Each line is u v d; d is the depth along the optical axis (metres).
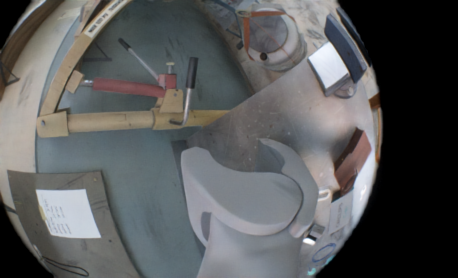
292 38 0.545
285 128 0.276
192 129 0.726
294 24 0.505
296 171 0.073
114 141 0.529
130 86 0.431
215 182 0.083
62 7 0.544
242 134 0.389
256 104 0.343
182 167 0.110
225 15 0.961
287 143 0.273
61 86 0.306
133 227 0.432
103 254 0.305
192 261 0.454
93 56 0.600
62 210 0.305
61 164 0.385
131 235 0.413
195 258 0.467
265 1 0.833
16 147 0.250
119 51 0.690
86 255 0.260
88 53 0.590
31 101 0.356
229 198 0.068
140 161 0.551
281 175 0.075
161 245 0.443
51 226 0.235
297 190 0.058
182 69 0.859
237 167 0.406
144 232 0.441
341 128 0.146
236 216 0.056
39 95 0.390
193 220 0.111
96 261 0.267
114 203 0.440
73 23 0.584
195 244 0.502
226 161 0.445
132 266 0.329
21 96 0.311
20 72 0.300
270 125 0.312
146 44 0.805
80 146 0.452
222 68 1.092
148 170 0.553
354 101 0.102
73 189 0.368
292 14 0.656
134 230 0.428
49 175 0.328
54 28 0.485
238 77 1.166
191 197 0.098
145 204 0.493
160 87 0.491
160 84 0.512
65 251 0.206
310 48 0.650
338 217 0.082
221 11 1.032
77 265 0.194
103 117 0.416
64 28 0.536
